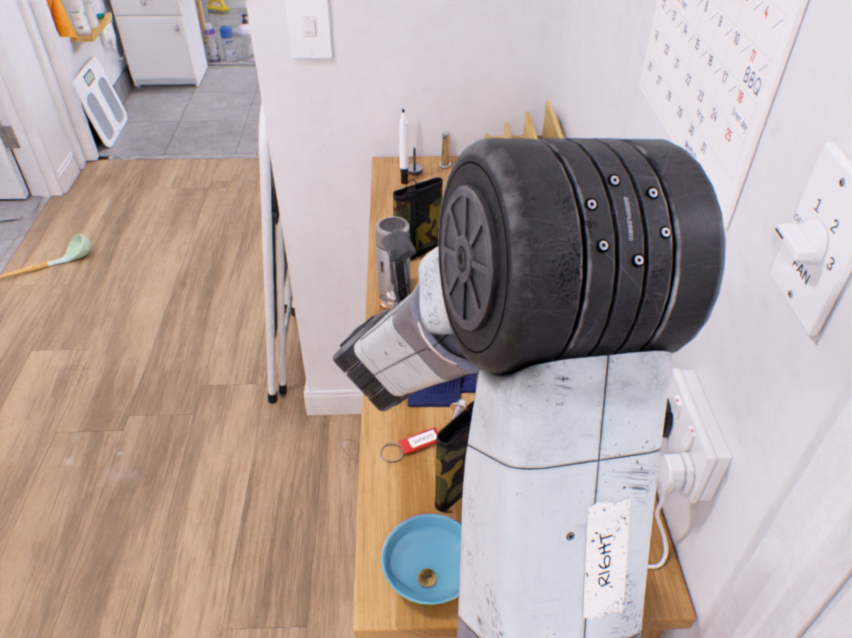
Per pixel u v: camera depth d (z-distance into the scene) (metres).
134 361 2.103
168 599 1.565
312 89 1.338
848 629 0.520
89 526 1.697
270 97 1.346
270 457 1.849
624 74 0.938
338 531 1.691
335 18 1.252
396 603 0.735
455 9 1.249
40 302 2.296
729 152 0.631
